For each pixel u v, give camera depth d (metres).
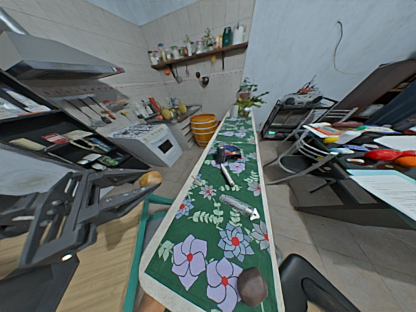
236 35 1.024
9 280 0.181
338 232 0.752
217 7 0.975
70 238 0.083
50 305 0.181
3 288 0.170
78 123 0.823
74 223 0.093
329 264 0.635
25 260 0.067
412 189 0.391
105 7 0.927
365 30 0.887
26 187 0.728
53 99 0.761
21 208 0.085
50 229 0.090
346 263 0.631
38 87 0.697
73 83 0.837
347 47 0.985
